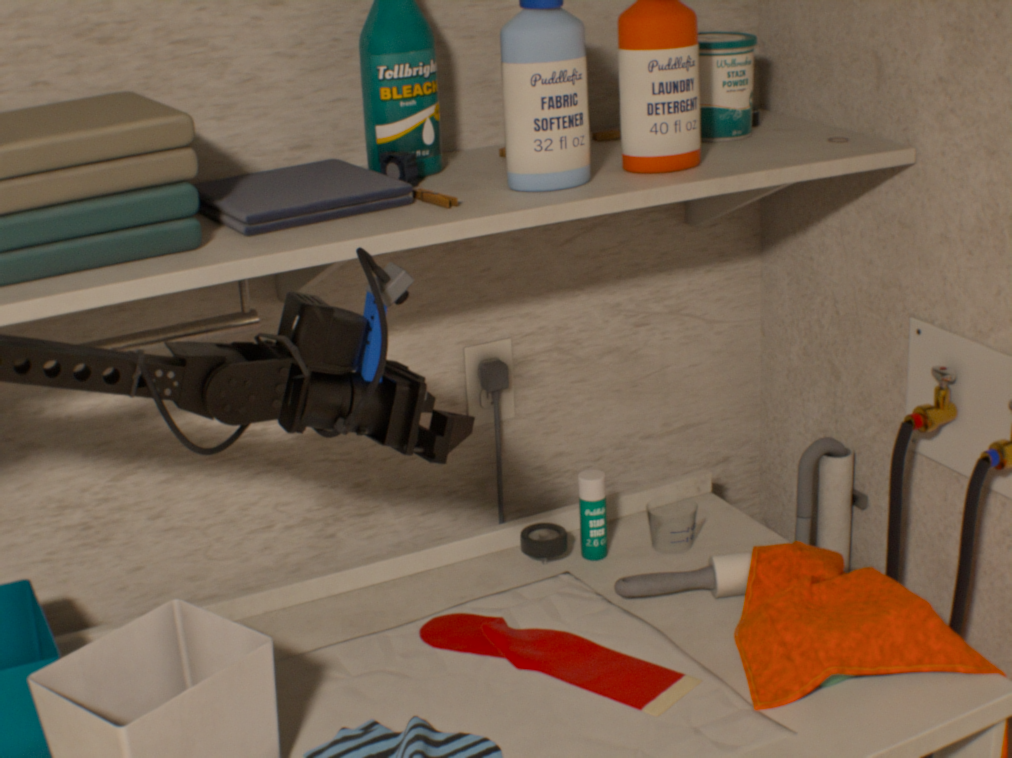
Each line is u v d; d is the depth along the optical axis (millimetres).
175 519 1841
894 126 1821
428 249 1900
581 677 1615
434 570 1880
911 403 1892
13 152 1352
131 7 1633
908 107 1789
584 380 2069
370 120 1707
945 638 1576
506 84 1603
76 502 1772
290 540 1926
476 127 1882
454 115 1863
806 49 1950
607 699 1574
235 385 1301
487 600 1796
